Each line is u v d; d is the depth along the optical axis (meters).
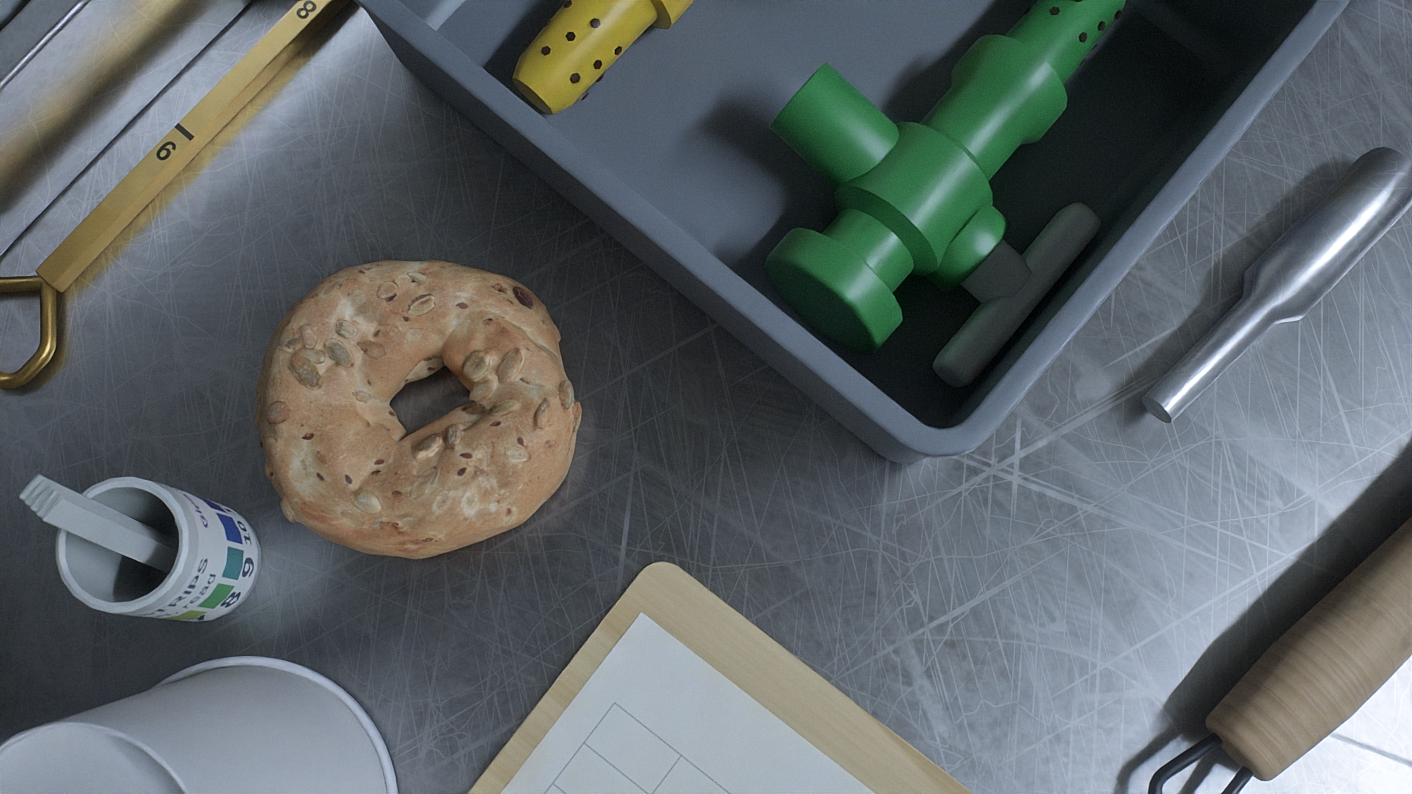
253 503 0.401
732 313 0.375
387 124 0.426
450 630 0.393
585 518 0.400
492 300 0.388
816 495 0.401
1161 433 0.405
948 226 0.381
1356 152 0.423
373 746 0.384
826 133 0.382
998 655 0.392
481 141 0.424
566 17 0.401
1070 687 0.390
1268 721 0.363
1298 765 0.385
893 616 0.394
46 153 0.401
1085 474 0.402
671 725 0.384
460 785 0.384
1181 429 0.405
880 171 0.381
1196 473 0.402
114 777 0.286
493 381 0.387
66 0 0.370
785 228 0.414
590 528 0.399
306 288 0.415
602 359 0.410
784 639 0.393
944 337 0.407
